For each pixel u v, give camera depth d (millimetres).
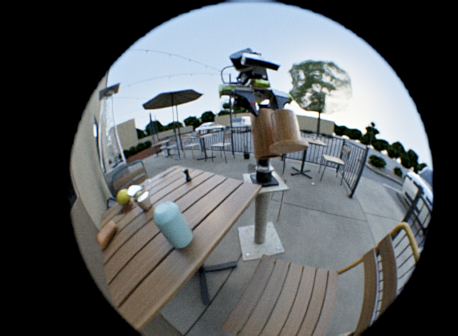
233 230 1101
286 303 253
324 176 2148
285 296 280
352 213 1157
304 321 163
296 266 390
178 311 338
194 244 224
